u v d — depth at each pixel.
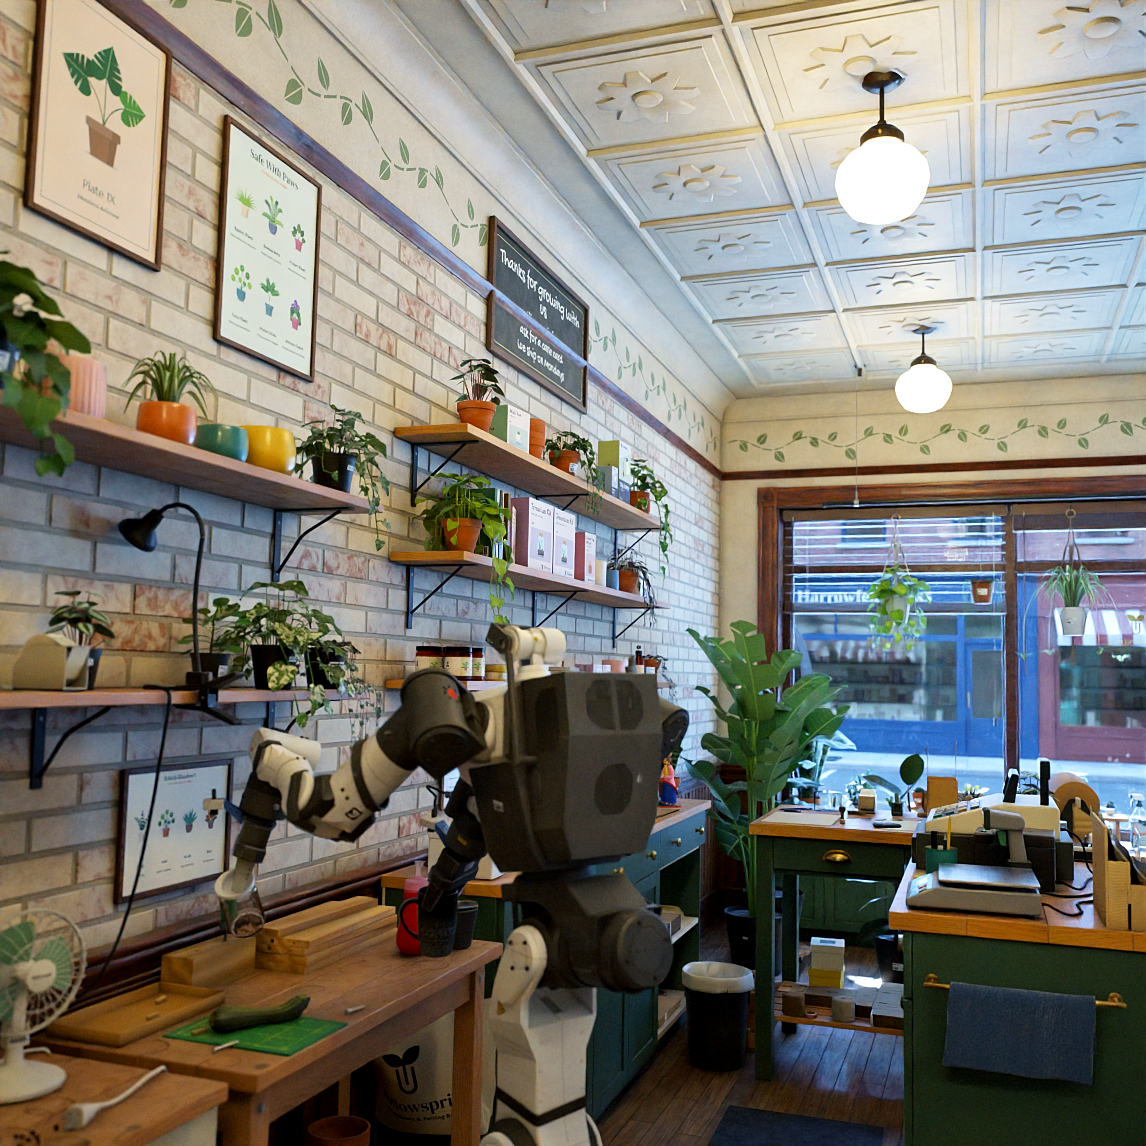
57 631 1.946
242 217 2.435
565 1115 1.838
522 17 2.891
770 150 3.606
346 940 2.391
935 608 6.509
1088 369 6.028
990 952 2.418
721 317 5.273
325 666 2.281
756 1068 4.040
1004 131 3.442
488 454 3.298
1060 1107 2.347
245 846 2.048
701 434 6.465
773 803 5.333
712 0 2.800
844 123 3.421
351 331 2.867
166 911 2.199
